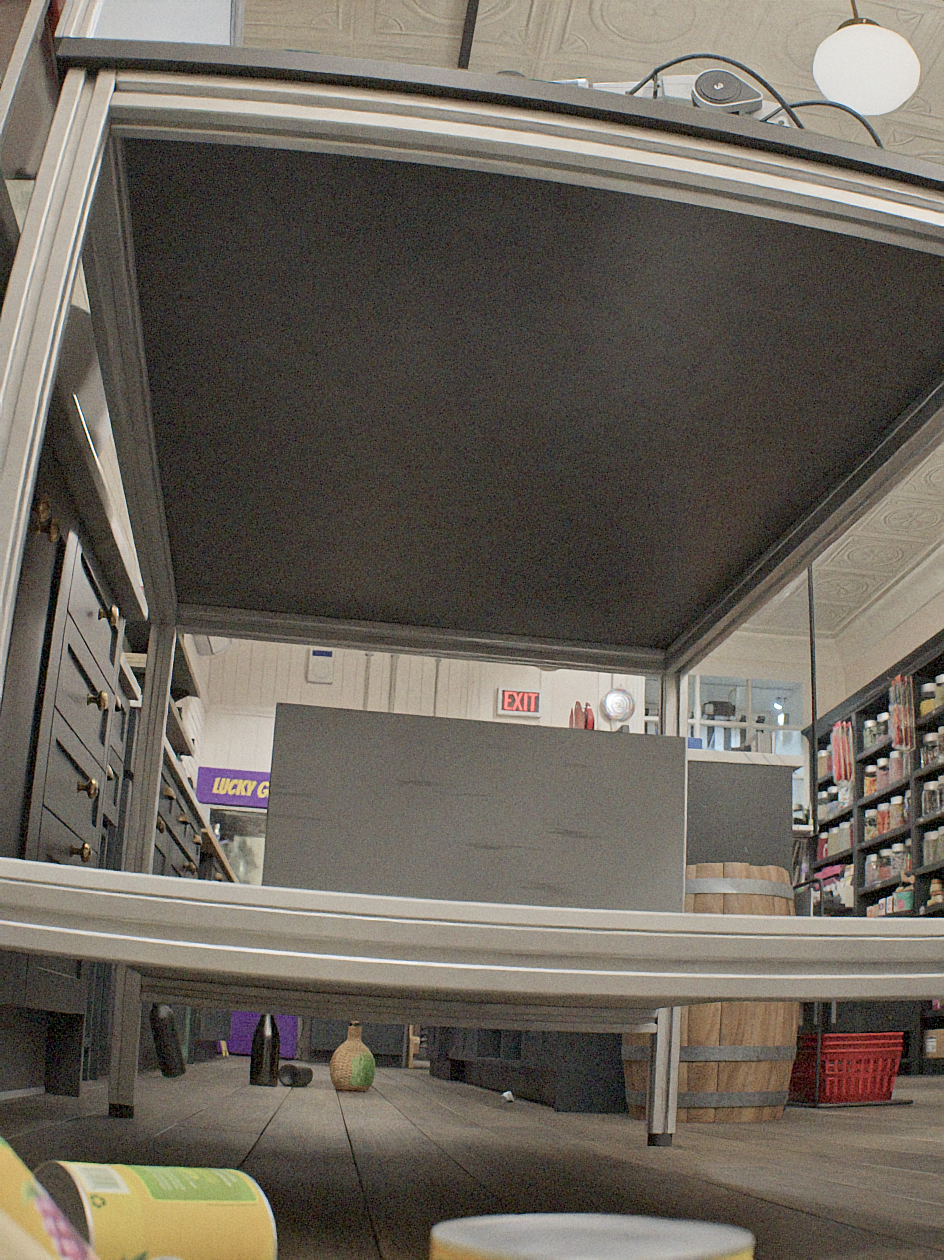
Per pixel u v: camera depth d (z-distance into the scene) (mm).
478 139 908
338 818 1180
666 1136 1907
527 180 1011
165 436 1490
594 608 1979
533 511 1647
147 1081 3087
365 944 737
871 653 9234
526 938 742
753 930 762
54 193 855
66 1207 536
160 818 3416
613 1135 2163
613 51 4020
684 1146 1899
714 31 3875
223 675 9275
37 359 806
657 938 753
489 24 3935
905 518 7458
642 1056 2695
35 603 1724
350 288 1180
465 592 1943
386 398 1383
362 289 1181
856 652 9473
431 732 1217
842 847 8713
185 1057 4969
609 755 1235
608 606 1968
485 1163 1548
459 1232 293
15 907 712
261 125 899
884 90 3104
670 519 1646
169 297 1202
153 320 1243
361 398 1385
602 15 3854
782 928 765
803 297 1142
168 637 2033
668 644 2126
